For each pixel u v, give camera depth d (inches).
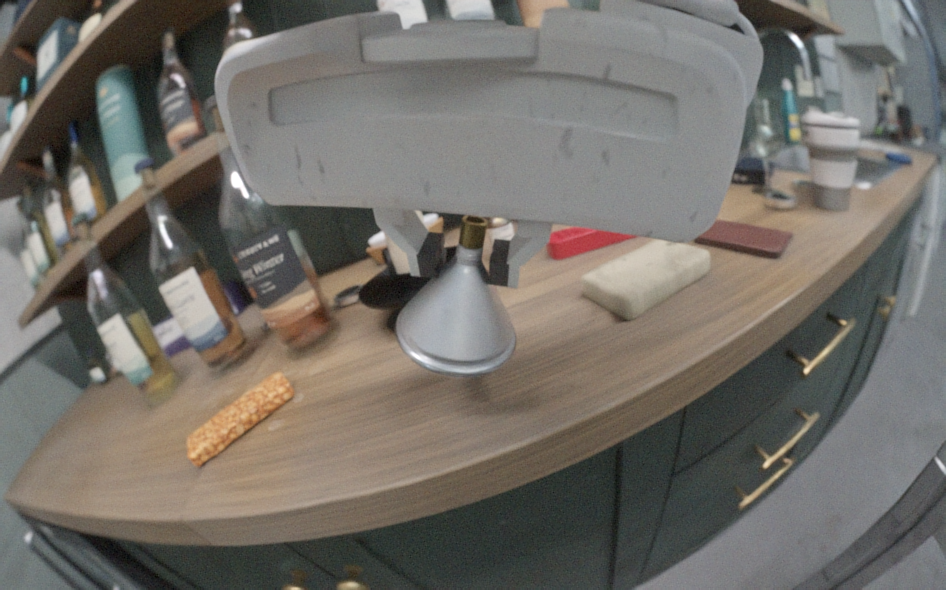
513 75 3.26
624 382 7.09
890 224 9.18
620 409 6.74
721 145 3.17
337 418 8.60
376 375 10.17
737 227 11.83
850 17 21.02
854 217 9.60
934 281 30.93
